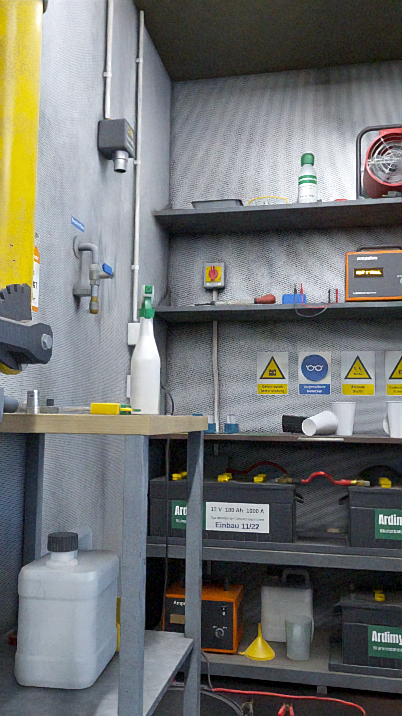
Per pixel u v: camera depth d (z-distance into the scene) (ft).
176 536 7.248
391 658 6.672
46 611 3.566
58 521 5.320
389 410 7.007
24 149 2.876
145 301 4.309
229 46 8.300
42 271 5.047
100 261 6.317
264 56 8.518
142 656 3.085
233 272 8.758
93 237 6.134
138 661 3.025
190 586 4.407
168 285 8.931
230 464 8.526
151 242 8.118
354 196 8.514
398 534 6.766
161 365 8.565
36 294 4.693
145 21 7.803
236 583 8.369
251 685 6.873
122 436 6.954
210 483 7.211
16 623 4.610
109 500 6.539
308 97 8.766
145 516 3.145
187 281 8.880
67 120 5.546
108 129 6.231
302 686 6.868
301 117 8.761
